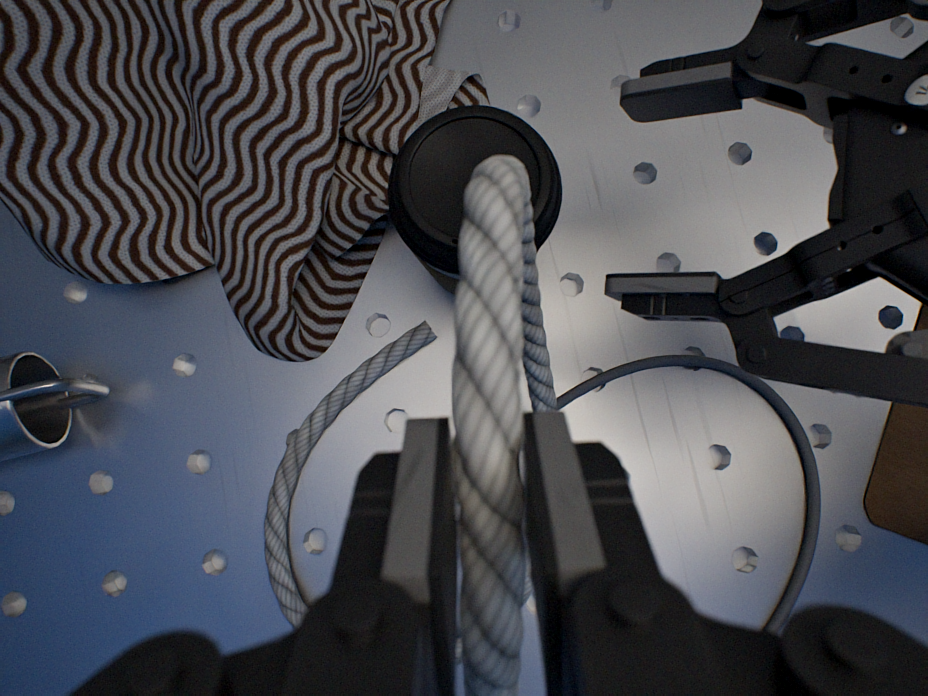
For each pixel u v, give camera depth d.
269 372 0.347
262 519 0.337
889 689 0.057
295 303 0.349
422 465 0.093
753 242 0.361
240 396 0.346
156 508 0.339
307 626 0.067
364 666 0.063
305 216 0.319
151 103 0.322
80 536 0.339
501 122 0.250
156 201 0.332
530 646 0.325
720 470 0.334
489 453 0.096
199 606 0.332
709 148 0.356
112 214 0.319
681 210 0.352
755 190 0.352
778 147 0.355
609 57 0.364
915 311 0.341
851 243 0.188
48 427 0.339
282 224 0.321
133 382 0.348
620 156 0.357
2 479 0.344
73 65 0.285
